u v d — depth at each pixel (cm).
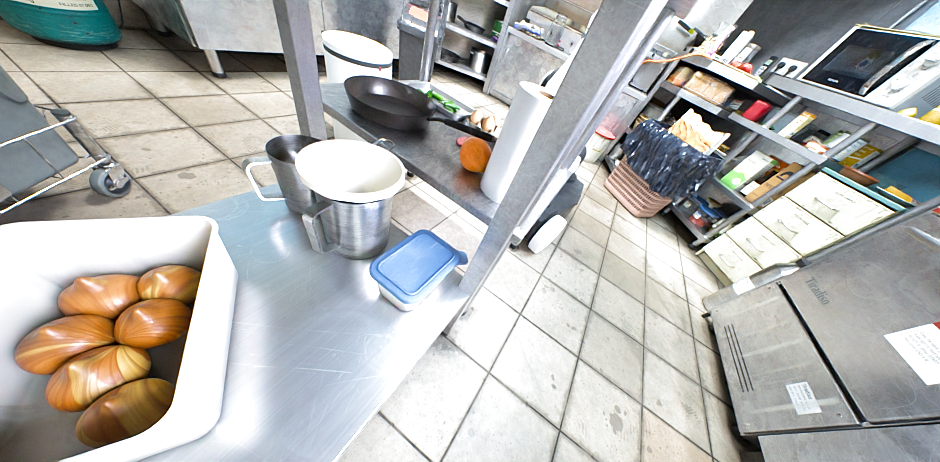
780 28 170.8
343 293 45.5
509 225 38.2
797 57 160.5
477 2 250.6
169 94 103.7
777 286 97.1
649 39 55.6
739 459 78.1
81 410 24.6
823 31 151.3
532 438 63.4
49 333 25.0
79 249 30.6
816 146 122.5
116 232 31.0
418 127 64.8
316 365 37.0
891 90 107.9
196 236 35.5
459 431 59.3
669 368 93.8
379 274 41.9
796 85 132.5
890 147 123.2
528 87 43.0
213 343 30.2
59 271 30.8
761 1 183.5
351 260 50.5
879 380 60.1
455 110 82.2
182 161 84.1
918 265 66.6
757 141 173.1
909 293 64.8
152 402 25.6
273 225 50.0
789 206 128.3
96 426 22.9
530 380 73.3
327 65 94.3
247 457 28.9
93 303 28.9
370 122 60.6
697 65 161.2
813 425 65.1
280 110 122.1
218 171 86.2
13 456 23.7
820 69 128.9
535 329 85.9
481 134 59.8
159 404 26.0
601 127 218.6
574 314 96.4
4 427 24.1
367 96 68.7
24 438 24.6
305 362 36.8
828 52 127.3
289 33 41.4
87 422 22.9
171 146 86.6
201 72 121.4
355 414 34.7
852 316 71.9
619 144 219.4
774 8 175.6
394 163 46.2
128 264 34.3
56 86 87.2
